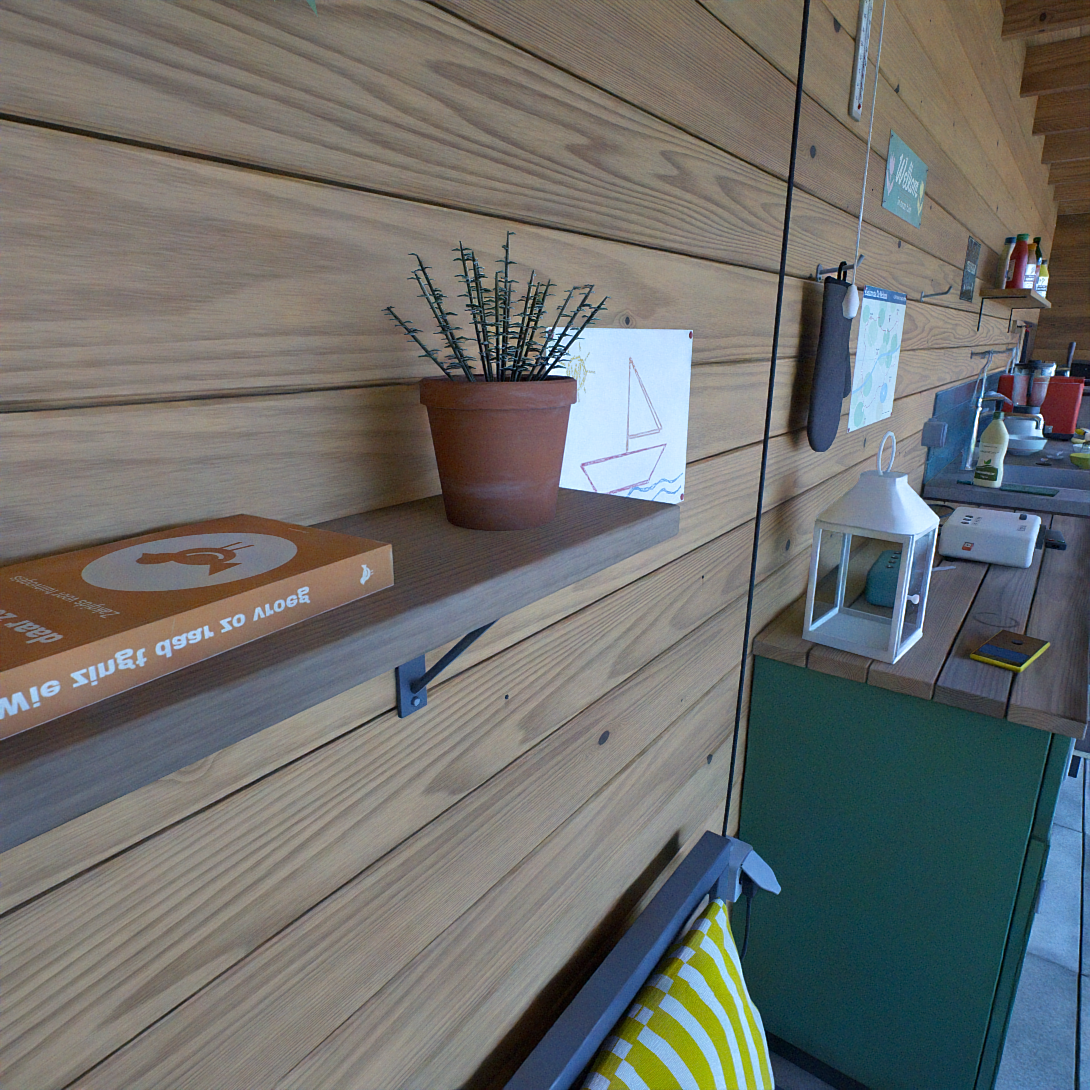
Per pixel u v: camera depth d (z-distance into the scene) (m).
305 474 0.458
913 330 1.901
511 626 0.664
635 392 0.774
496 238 0.563
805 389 1.248
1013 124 2.779
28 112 0.314
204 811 0.442
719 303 0.911
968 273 2.470
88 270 0.342
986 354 2.830
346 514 0.489
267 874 0.485
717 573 1.057
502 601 0.366
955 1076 1.200
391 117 0.466
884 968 1.234
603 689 0.830
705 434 0.942
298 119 0.414
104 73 0.334
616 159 0.677
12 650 0.227
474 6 0.506
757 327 1.025
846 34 1.122
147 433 0.376
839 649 1.184
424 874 0.621
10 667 0.215
